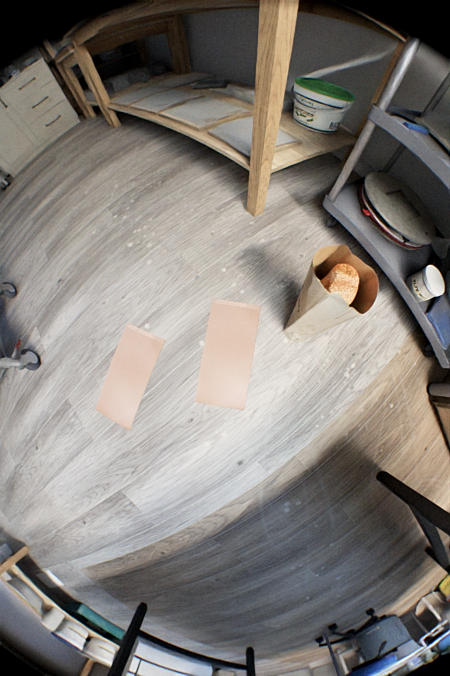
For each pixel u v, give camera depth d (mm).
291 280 634
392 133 184
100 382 625
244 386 614
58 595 534
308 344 621
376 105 151
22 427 619
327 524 578
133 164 686
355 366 614
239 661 470
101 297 643
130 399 617
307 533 578
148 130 709
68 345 635
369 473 588
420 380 604
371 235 510
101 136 723
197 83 489
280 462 600
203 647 504
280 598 550
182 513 593
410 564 531
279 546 576
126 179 679
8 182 750
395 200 451
